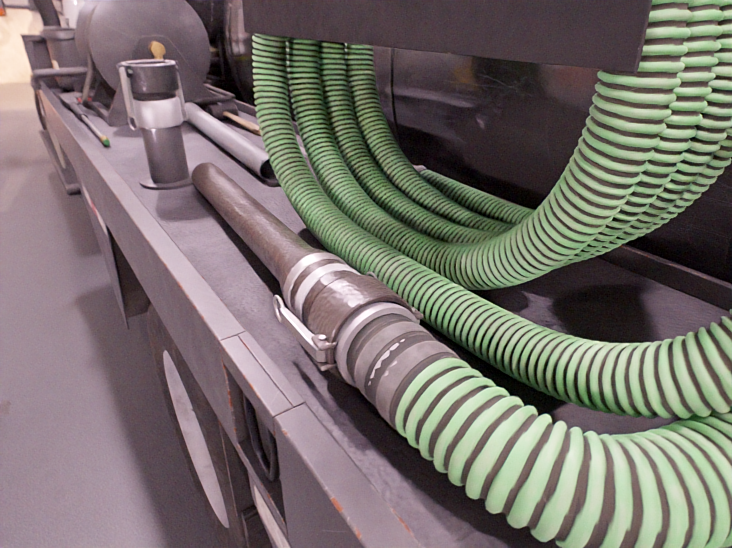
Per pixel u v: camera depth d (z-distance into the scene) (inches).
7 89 380.03
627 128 15.91
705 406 14.59
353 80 39.29
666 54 14.86
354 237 29.43
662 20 14.50
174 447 72.58
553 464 13.61
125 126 66.85
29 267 122.22
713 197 27.97
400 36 21.80
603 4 14.33
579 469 13.45
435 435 15.43
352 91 39.54
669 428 15.22
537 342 19.30
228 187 35.87
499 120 38.82
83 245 133.54
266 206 40.34
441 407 15.33
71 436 74.36
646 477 13.14
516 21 16.83
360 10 23.61
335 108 38.06
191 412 62.26
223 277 29.76
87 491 65.95
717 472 13.57
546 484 13.44
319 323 20.03
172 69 41.17
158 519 62.40
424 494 16.57
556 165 36.16
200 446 61.84
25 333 97.64
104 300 108.68
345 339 18.83
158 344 54.78
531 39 16.55
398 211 33.58
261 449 22.93
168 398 62.44
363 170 36.70
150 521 62.15
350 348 18.83
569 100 33.30
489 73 38.17
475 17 18.19
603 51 14.70
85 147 51.05
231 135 52.90
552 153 35.95
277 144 35.24
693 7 15.83
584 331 24.94
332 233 30.68
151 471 68.82
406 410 16.37
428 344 17.44
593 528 13.11
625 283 29.30
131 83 40.28
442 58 41.82
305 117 36.84
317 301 20.62
